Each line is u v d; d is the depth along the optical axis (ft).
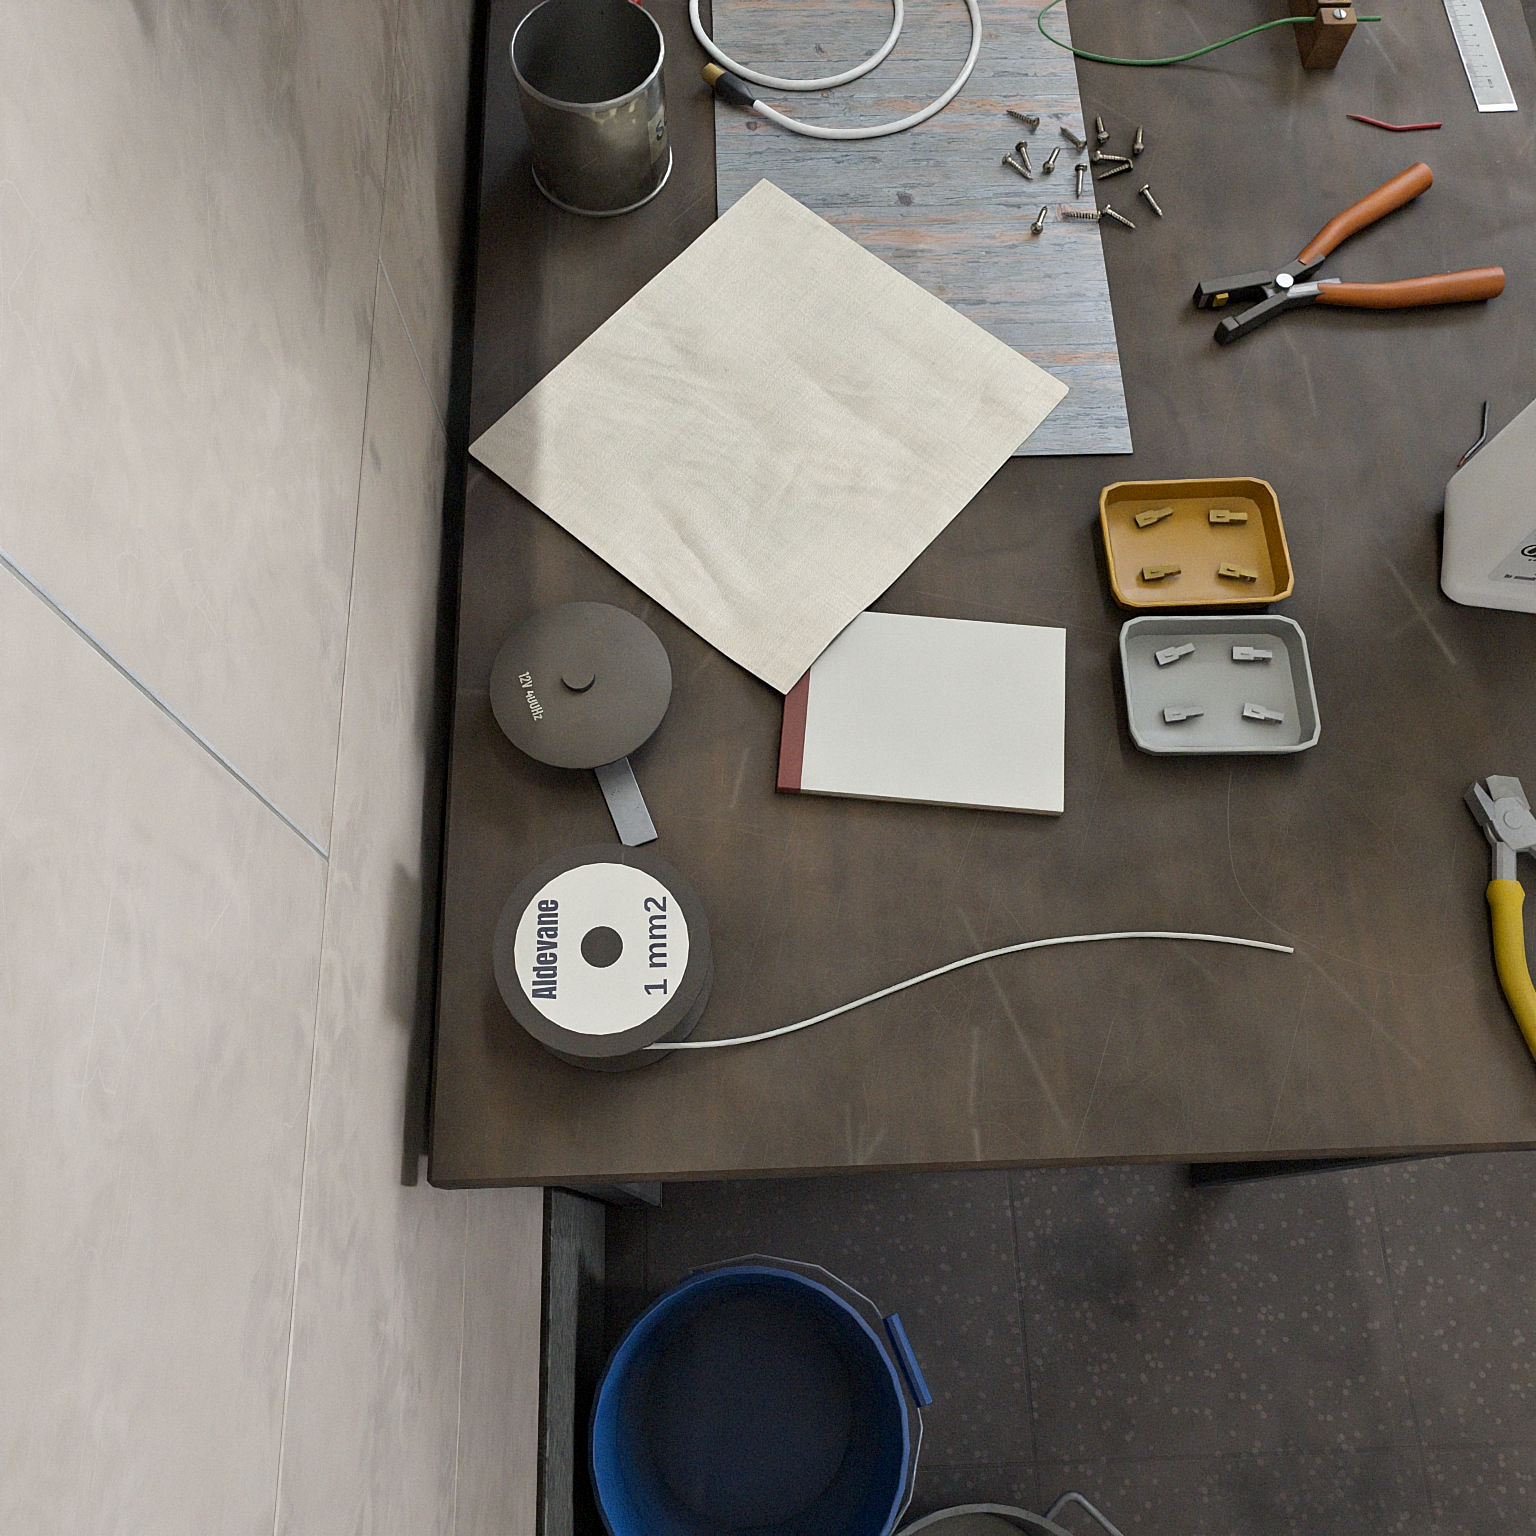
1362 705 2.337
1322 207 2.718
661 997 1.961
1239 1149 2.074
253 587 1.491
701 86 2.807
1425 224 2.707
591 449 2.484
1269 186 2.735
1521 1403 4.529
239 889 1.423
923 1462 4.442
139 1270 1.166
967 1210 4.720
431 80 2.488
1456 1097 2.106
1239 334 2.593
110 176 1.170
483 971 2.153
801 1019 2.134
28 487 1.019
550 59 2.618
